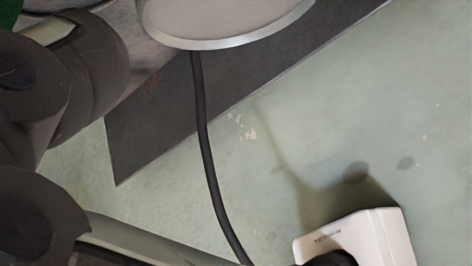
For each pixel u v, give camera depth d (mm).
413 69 512
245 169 651
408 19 518
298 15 251
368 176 539
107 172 848
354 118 554
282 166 614
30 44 95
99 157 866
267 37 590
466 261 464
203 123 453
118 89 108
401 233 496
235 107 669
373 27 544
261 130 638
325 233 508
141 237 69
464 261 466
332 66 576
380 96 535
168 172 747
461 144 475
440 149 489
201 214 698
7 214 61
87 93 100
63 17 107
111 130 781
